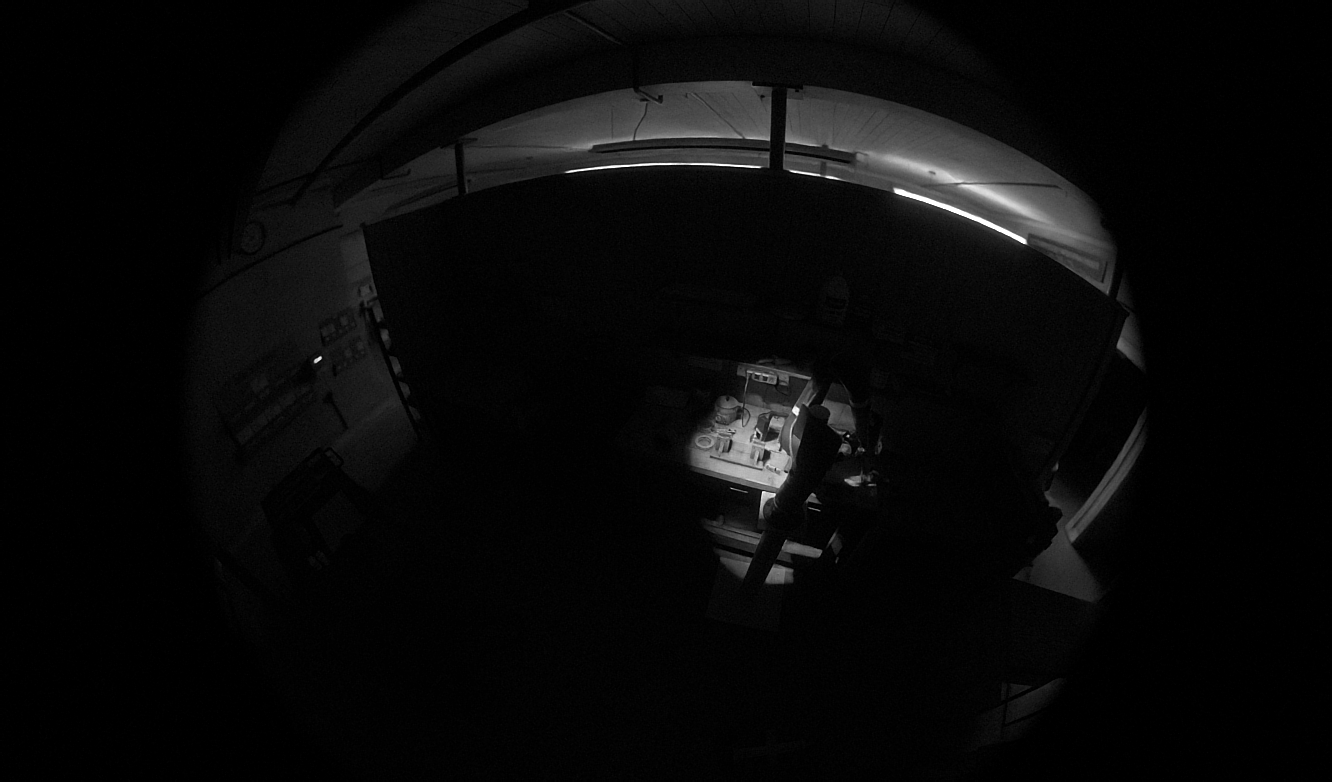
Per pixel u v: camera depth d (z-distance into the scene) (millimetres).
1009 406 1524
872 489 1663
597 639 1858
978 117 746
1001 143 762
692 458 1917
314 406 2740
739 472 1827
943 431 1852
